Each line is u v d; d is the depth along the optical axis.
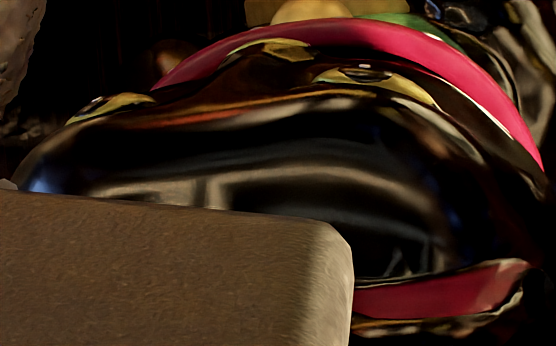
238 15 0.316
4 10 0.268
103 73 0.329
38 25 0.293
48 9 0.329
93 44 0.328
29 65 0.334
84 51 0.329
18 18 0.274
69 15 0.328
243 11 0.315
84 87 0.331
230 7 0.316
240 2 0.315
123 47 0.326
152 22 0.322
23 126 0.338
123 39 0.325
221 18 0.317
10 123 0.339
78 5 0.327
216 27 0.318
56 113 0.334
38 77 0.334
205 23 0.318
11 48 0.274
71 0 0.327
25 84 0.335
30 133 0.338
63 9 0.328
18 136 0.339
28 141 0.338
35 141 0.338
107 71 0.328
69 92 0.332
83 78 0.330
